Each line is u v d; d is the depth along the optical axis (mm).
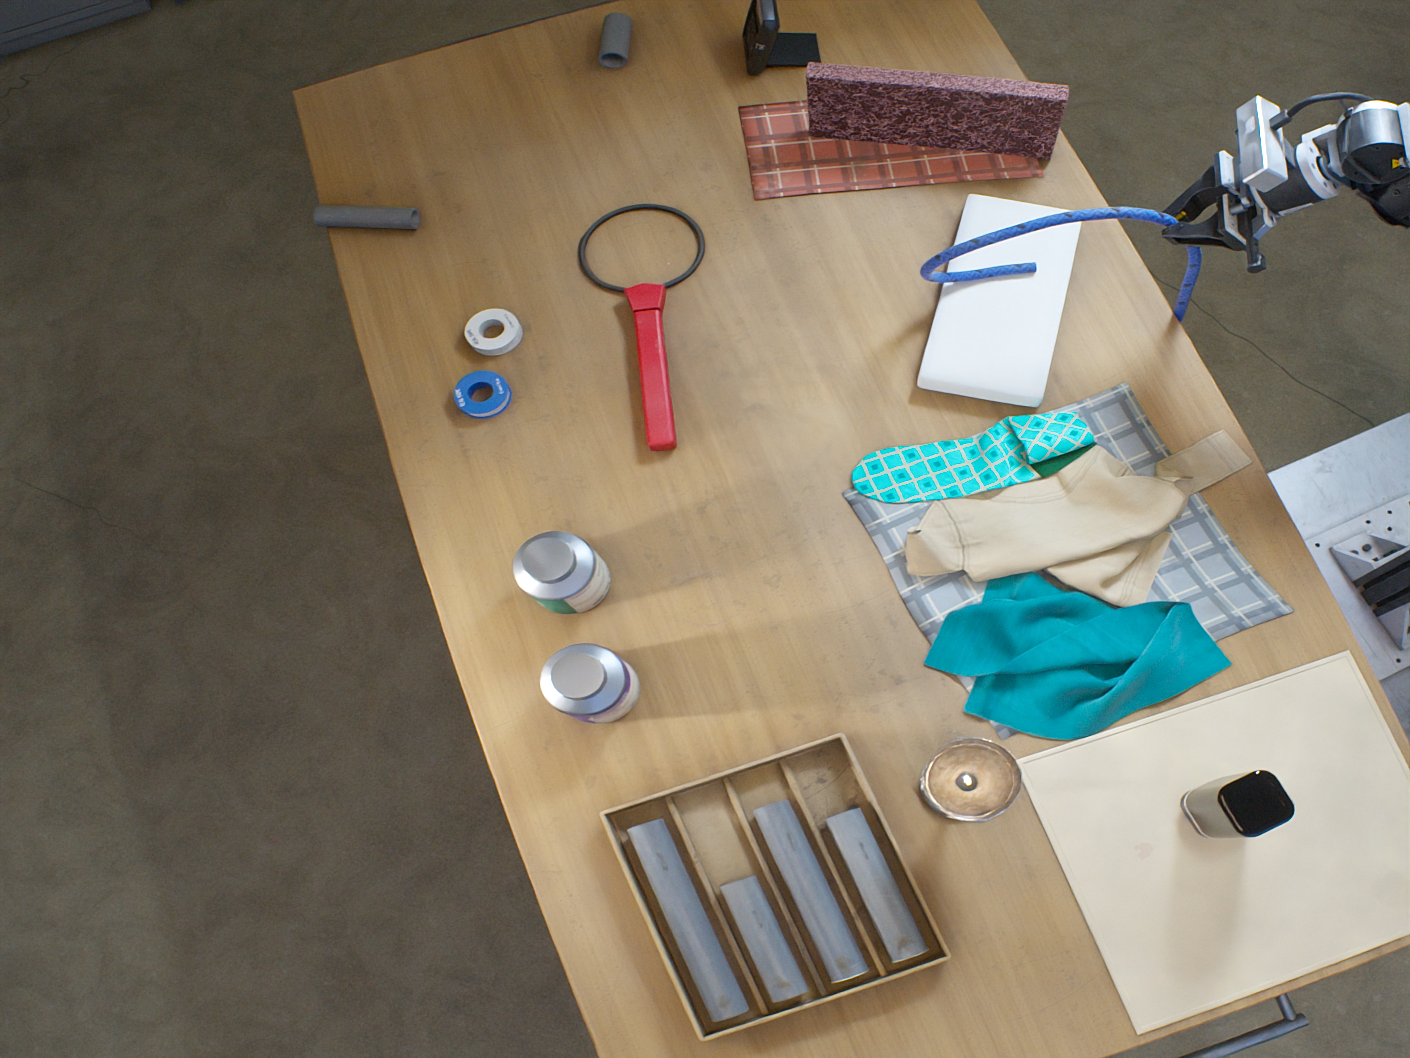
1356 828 1001
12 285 2113
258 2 2319
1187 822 1005
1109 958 971
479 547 1085
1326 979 1725
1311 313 2065
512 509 1096
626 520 1092
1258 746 1024
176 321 2080
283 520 1960
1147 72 2231
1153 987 963
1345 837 998
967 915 985
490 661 1053
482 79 1250
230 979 1732
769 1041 954
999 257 1141
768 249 1177
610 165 1211
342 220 1174
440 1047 1704
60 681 1876
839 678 1047
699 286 1165
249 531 1954
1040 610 1039
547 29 1271
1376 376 2027
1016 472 1098
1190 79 2226
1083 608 1047
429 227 1191
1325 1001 1715
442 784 1826
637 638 1058
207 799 1817
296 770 1832
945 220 1186
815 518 1091
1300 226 2121
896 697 1041
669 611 1066
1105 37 2258
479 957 1746
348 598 1917
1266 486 1098
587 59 1256
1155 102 2208
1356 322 2060
